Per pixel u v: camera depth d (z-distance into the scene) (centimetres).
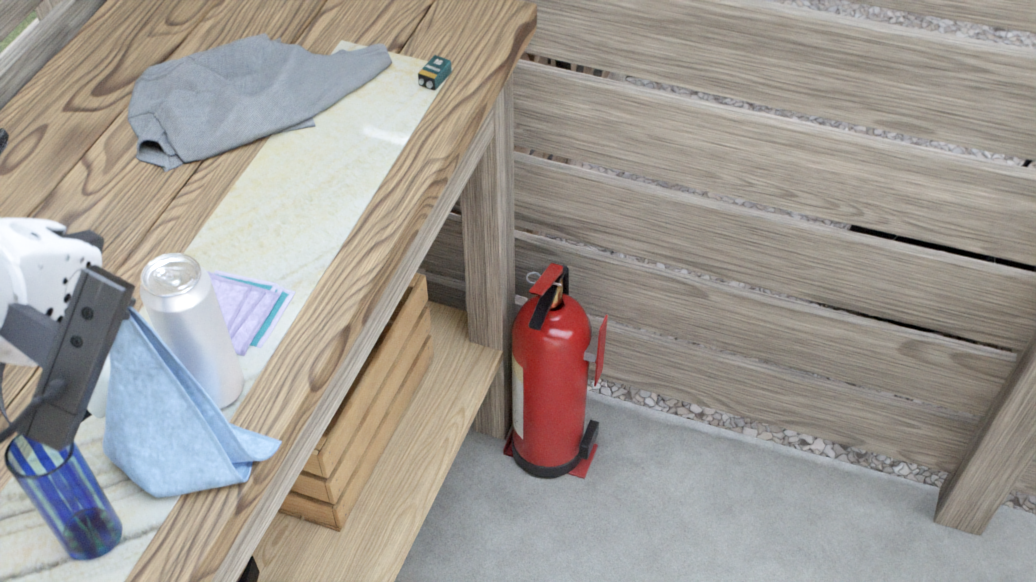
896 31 141.6
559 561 200.2
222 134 129.1
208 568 101.1
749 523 204.5
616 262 189.8
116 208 125.6
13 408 109.5
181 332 98.7
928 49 141.5
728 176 167.2
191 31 144.8
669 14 150.2
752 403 205.4
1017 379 170.7
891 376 187.6
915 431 196.1
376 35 143.7
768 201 168.2
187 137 128.9
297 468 122.4
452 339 195.6
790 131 157.5
